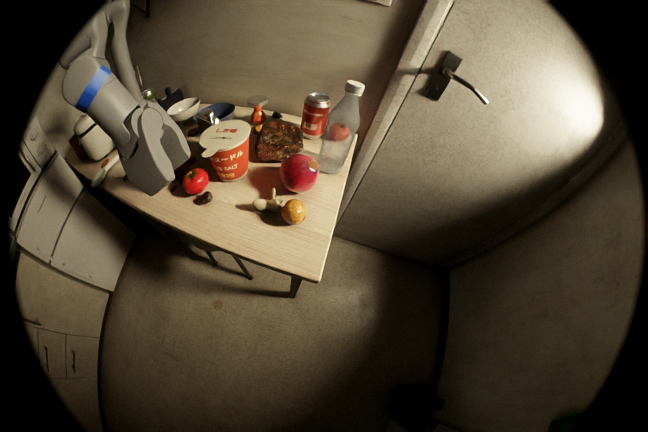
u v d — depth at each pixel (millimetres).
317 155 429
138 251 778
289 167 307
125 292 631
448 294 1074
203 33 233
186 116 372
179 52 270
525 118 244
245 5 179
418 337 943
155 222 503
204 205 305
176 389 491
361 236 1075
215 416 485
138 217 870
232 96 459
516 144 327
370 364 824
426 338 946
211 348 691
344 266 1075
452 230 800
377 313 978
